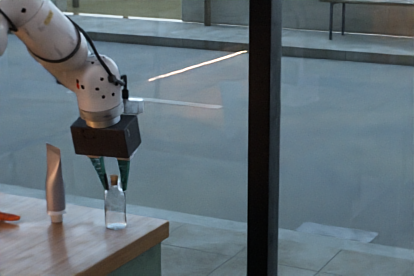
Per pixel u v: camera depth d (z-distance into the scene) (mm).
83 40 1541
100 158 1701
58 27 1497
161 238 1767
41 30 1479
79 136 1656
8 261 1571
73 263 1565
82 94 1598
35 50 1512
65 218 1790
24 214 1810
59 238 1682
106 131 1633
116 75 1604
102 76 1583
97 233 1709
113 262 1620
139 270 1730
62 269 1539
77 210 1837
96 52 1578
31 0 1450
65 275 1514
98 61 1588
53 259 1582
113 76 1585
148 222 1772
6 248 1630
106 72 1586
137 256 1717
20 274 1516
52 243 1657
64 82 1638
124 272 1681
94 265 1566
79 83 1590
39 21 1470
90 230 1725
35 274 1517
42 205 1866
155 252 1777
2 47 1432
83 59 1544
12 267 1545
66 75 1625
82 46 1535
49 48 1504
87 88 1584
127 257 1661
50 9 1485
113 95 1607
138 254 1695
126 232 1716
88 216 1803
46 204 1872
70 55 1516
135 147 1673
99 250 1625
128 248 1660
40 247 1637
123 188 1720
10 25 1450
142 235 1703
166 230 1781
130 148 1653
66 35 1509
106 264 1600
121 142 1635
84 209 1844
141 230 1728
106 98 1601
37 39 1488
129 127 1642
